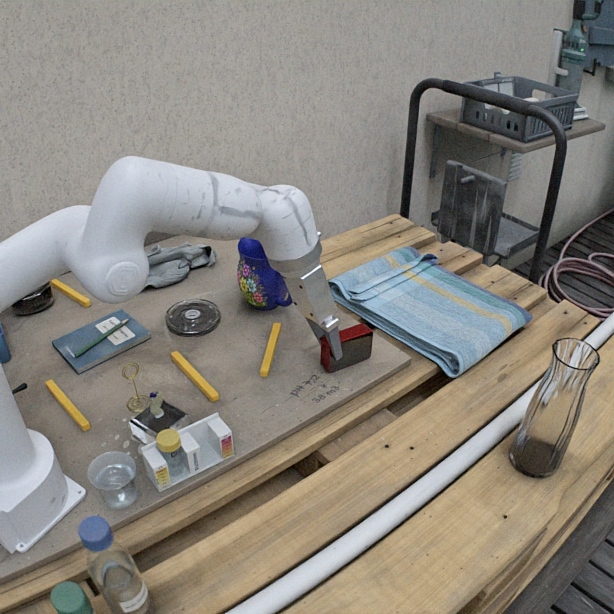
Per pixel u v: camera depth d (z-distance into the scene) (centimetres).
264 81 133.9
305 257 75.7
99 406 83.1
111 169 57.1
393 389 91.1
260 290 101.4
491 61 190.3
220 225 64.8
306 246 75.1
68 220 63.5
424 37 162.8
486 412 86.7
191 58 118.4
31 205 109.0
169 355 94.3
